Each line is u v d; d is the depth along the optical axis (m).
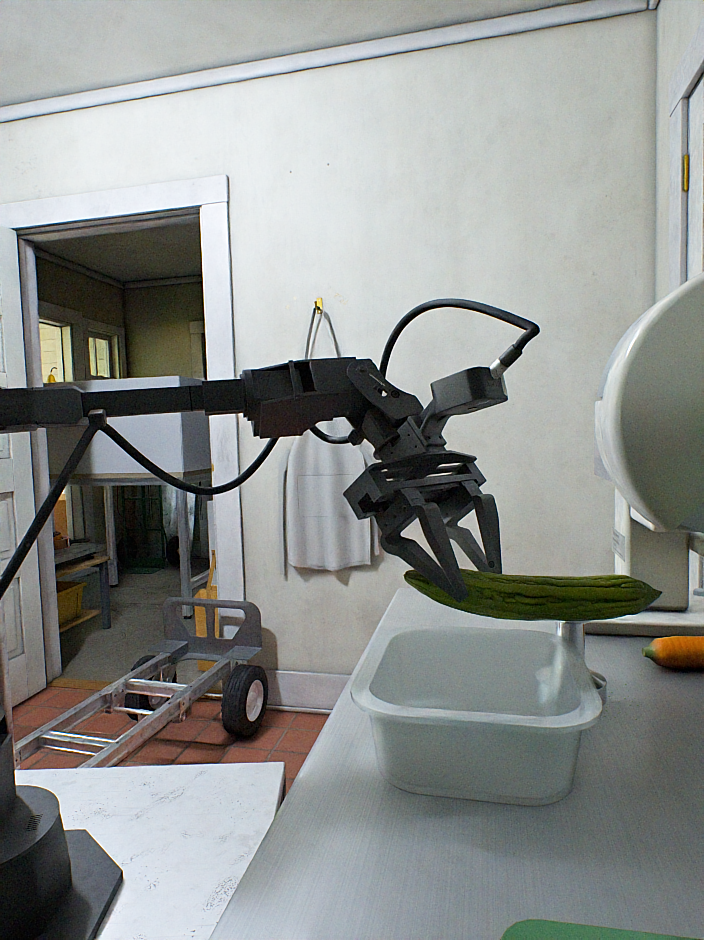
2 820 0.512
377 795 0.386
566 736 0.452
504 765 0.416
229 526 2.448
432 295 2.218
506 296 2.159
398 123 2.200
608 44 2.026
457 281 2.194
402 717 0.489
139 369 5.535
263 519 2.434
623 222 2.056
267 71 2.268
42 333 5.738
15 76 2.335
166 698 2.435
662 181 1.949
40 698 2.636
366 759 0.428
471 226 2.169
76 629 3.574
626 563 0.691
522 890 0.304
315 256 2.306
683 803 0.369
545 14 2.036
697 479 0.501
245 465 2.434
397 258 2.237
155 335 5.473
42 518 0.416
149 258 4.773
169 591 4.384
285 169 2.308
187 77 2.338
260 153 2.325
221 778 0.709
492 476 2.217
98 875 0.546
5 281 2.522
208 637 2.444
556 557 2.187
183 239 4.336
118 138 2.455
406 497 0.460
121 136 2.451
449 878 0.313
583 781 0.394
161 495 5.132
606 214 2.066
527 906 0.293
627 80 2.021
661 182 1.960
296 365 0.539
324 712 2.404
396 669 0.587
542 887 0.305
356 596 2.369
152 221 2.496
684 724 0.464
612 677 0.554
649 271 2.049
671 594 0.680
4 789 0.521
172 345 5.442
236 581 2.459
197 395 0.506
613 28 2.019
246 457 2.431
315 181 2.285
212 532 3.365
